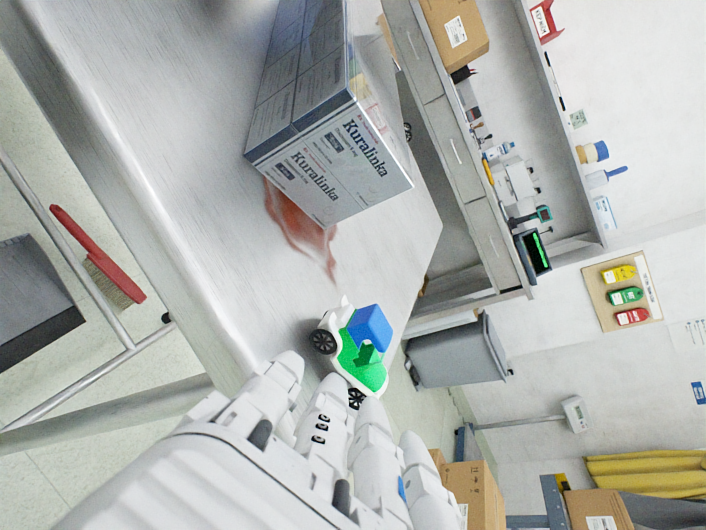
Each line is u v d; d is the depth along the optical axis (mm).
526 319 2263
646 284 1961
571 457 2754
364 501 84
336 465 81
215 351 166
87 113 142
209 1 240
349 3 250
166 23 195
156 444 52
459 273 2433
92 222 902
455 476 1511
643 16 1744
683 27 1713
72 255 644
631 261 1945
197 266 160
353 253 304
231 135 212
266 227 212
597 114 1940
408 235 467
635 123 1901
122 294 874
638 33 1771
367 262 323
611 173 1896
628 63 1824
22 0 134
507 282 1828
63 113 144
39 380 712
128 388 847
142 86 166
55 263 802
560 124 1836
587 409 2478
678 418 2385
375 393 212
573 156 1825
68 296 792
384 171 225
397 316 342
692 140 1851
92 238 889
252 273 188
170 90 181
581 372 2486
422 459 124
